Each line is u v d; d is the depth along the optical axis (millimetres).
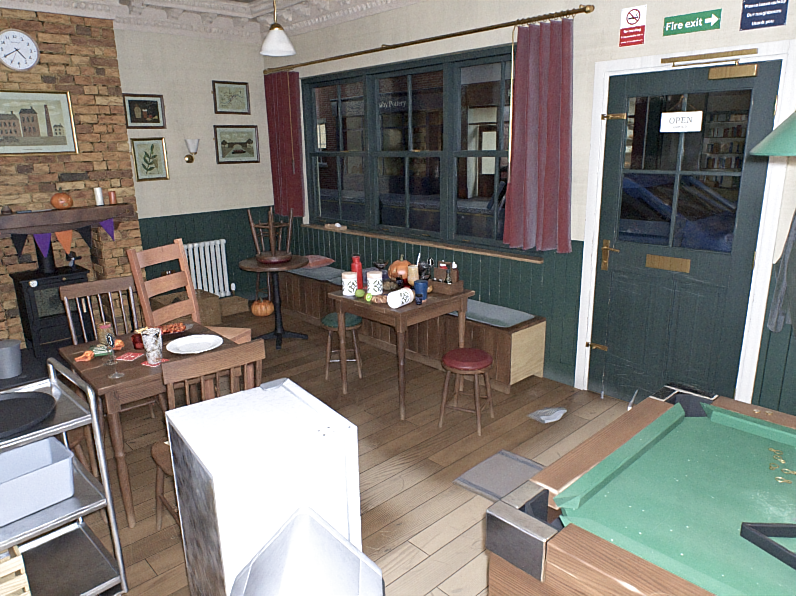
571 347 4050
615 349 3816
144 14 5230
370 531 2609
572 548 1278
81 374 2597
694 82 3150
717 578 1232
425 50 4500
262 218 6491
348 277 3778
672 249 3412
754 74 2896
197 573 1925
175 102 5610
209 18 5544
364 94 5232
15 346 4415
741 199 3092
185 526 1953
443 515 2710
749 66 2905
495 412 3729
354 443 1787
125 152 5027
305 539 1291
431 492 2891
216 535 1614
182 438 1757
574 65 3634
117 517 2740
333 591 1232
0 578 2067
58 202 4591
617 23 3388
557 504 1481
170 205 5757
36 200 4632
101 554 2197
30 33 4403
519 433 3455
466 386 4135
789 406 3111
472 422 3603
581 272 3881
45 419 1900
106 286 3459
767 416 1856
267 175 6437
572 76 3517
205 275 6036
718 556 1297
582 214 3793
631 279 3643
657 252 3481
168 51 5479
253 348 2296
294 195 5917
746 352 3204
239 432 1757
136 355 2784
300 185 5846
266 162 6399
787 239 2939
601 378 3925
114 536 2032
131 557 2469
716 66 3056
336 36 5232
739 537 1357
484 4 4029
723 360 3319
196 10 5343
